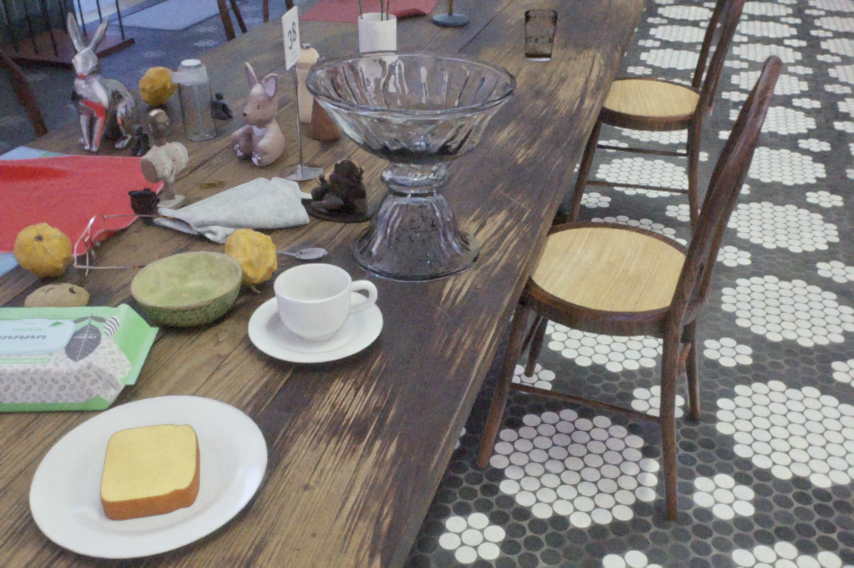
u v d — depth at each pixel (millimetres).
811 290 2506
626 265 1710
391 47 1600
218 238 1125
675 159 3360
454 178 1328
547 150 1430
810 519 1732
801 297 2472
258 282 1020
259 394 861
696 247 1409
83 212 1212
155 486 710
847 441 1936
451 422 827
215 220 1129
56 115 3750
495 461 1872
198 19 5217
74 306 985
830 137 3574
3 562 676
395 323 975
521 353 1836
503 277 1066
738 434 1954
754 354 2226
